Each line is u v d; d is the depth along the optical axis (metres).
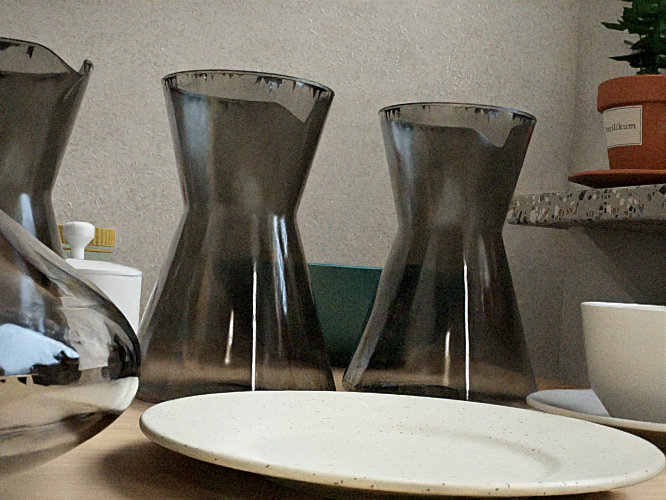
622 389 0.494
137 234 0.932
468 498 0.321
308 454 0.378
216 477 0.354
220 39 0.961
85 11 0.911
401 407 0.463
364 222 1.022
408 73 1.040
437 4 1.052
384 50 1.029
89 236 0.671
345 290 0.721
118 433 0.427
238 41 0.968
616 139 0.850
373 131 1.025
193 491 0.330
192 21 0.950
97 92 0.917
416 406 0.465
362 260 1.022
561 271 1.117
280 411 0.438
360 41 1.018
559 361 1.116
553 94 1.110
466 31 1.066
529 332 1.101
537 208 0.898
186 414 0.394
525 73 1.096
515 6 1.090
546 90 1.107
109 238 0.814
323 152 1.004
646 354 0.484
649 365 0.484
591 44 1.099
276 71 0.984
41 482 0.327
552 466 0.374
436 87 1.053
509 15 1.087
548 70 1.107
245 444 0.382
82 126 0.912
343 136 1.012
